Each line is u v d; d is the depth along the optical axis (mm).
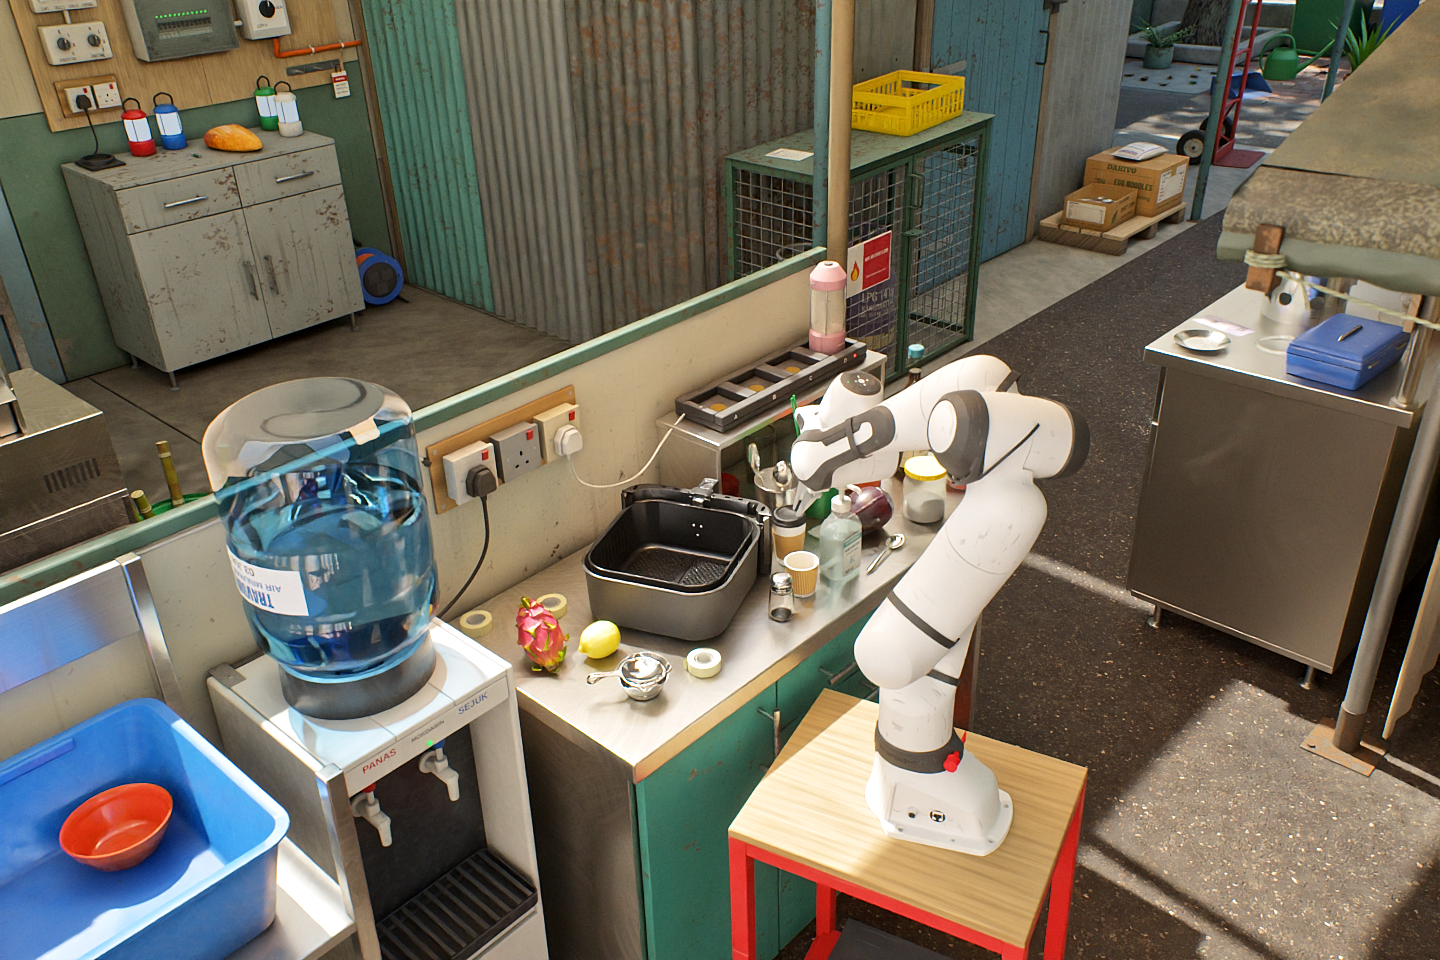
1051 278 5979
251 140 5086
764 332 2646
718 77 4466
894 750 1870
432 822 2052
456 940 1984
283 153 5152
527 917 2124
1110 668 3390
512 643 2153
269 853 1512
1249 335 3197
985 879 1828
